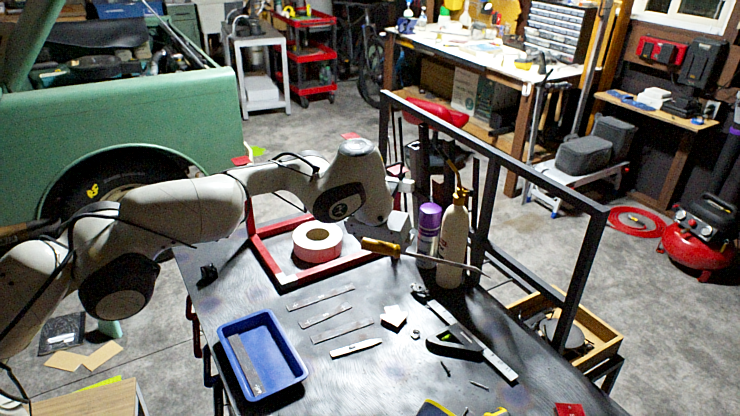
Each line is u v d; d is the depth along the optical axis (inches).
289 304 51.49
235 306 51.25
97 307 27.60
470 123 163.45
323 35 286.57
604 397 42.41
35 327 29.09
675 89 127.66
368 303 52.04
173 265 112.36
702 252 107.59
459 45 153.21
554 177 129.73
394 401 41.65
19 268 26.95
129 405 44.23
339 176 35.31
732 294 107.48
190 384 84.33
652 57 124.53
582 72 131.14
